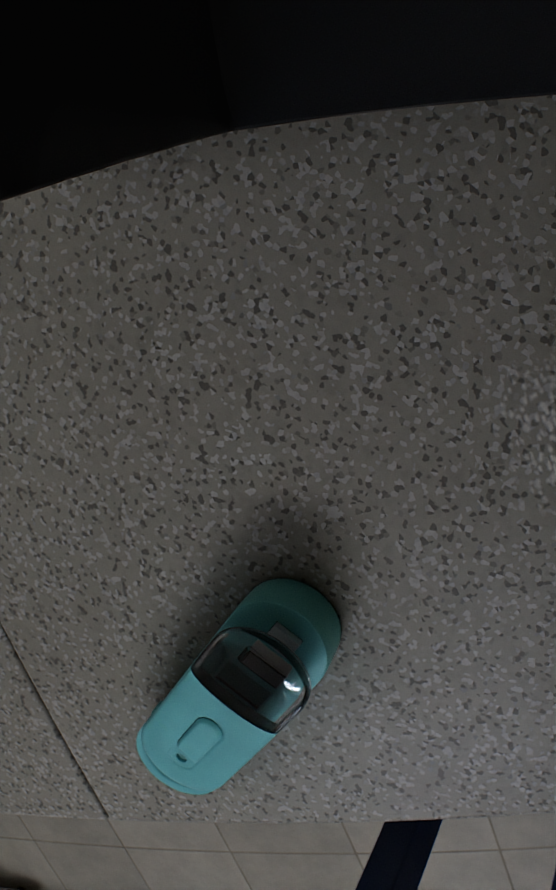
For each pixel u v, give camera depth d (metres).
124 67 0.148
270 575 0.374
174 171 0.319
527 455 0.311
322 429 0.338
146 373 0.358
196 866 1.957
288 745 0.410
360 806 0.410
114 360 0.361
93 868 2.125
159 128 0.160
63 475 0.396
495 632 0.345
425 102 0.168
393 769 0.393
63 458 0.392
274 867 1.855
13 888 2.336
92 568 0.412
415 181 0.288
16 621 0.448
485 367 0.305
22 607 0.441
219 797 0.444
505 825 1.569
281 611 0.354
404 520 0.340
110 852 2.063
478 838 1.606
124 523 0.393
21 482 0.407
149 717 0.406
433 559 0.342
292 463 0.349
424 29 0.162
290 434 0.344
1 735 0.495
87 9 0.138
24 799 0.514
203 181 0.316
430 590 0.348
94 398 0.372
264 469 0.355
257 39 0.175
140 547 0.395
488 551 0.332
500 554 0.331
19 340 0.376
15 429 0.396
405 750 0.385
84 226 0.342
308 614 0.354
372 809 0.408
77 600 0.424
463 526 0.332
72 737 0.469
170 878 2.016
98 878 2.137
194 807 0.455
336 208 0.302
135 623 0.415
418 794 0.393
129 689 0.435
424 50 0.164
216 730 0.370
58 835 2.120
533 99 0.263
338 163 0.296
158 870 2.020
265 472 0.355
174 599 0.400
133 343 0.355
